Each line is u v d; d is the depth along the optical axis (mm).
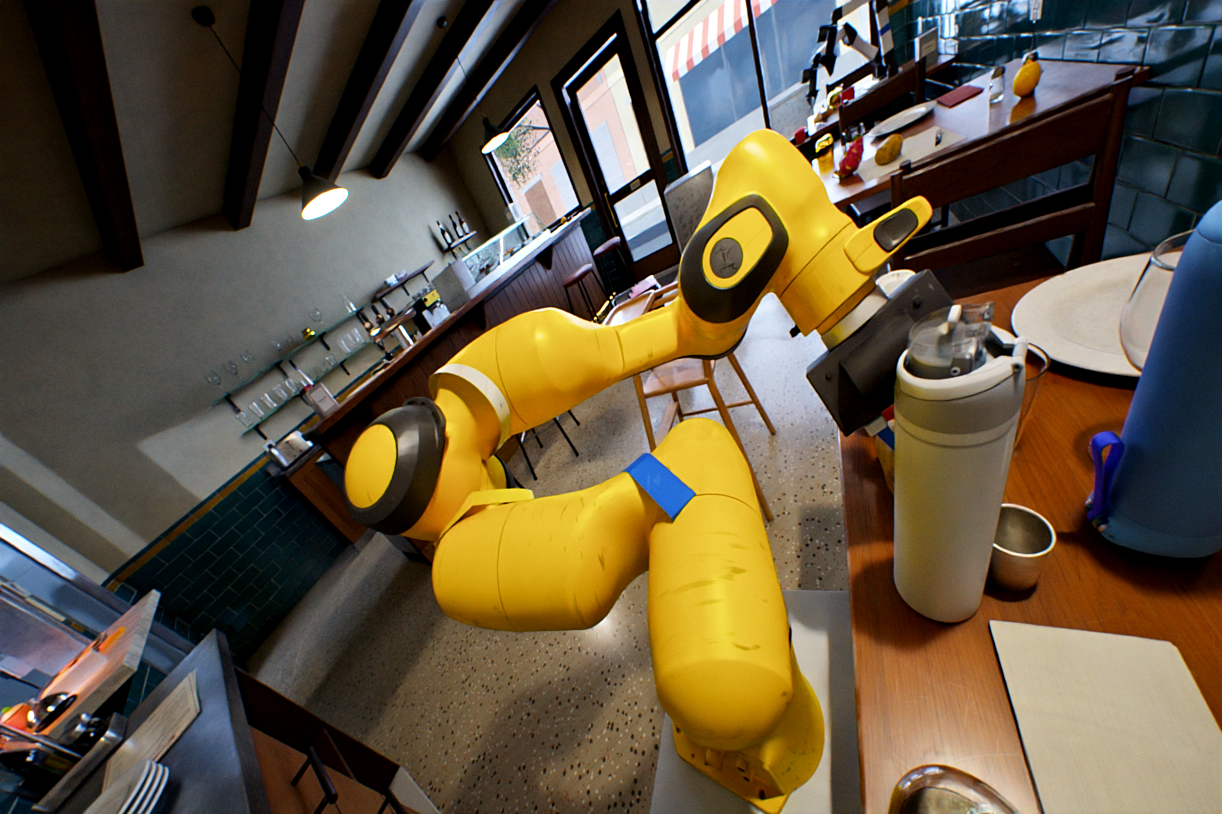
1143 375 238
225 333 2934
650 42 3401
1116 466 263
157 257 2634
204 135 2173
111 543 2355
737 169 333
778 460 1543
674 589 235
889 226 288
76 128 1537
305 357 3404
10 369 2077
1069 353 408
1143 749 215
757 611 214
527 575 295
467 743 1338
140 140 1907
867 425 340
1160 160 798
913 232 281
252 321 3088
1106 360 381
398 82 3041
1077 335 427
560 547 292
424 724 1504
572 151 4235
